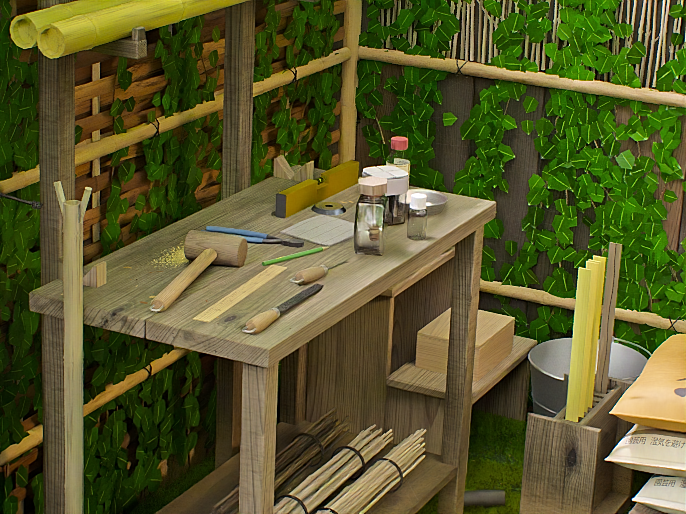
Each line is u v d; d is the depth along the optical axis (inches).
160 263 126.24
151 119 145.10
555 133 169.60
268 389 114.29
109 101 141.65
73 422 118.98
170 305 118.56
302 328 115.77
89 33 113.93
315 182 140.50
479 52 171.18
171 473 159.92
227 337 113.45
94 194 141.57
